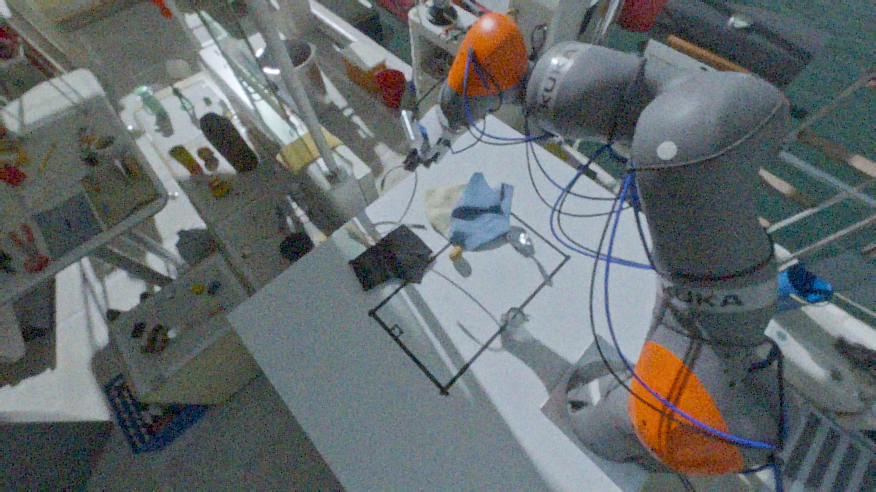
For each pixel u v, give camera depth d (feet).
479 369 2.910
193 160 5.084
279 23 9.829
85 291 5.864
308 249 4.465
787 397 1.468
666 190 1.189
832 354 4.752
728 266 1.248
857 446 4.607
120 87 8.527
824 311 5.977
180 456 4.662
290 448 4.704
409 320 3.122
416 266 3.341
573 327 3.075
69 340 5.447
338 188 3.668
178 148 5.008
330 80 8.532
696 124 1.068
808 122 3.472
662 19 3.178
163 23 9.929
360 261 3.332
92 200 3.896
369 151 7.357
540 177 3.909
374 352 2.987
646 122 1.209
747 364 1.365
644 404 1.586
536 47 3.936
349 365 2.936
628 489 2.462
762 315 1.300
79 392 5.066
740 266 1.239
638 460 2.449
